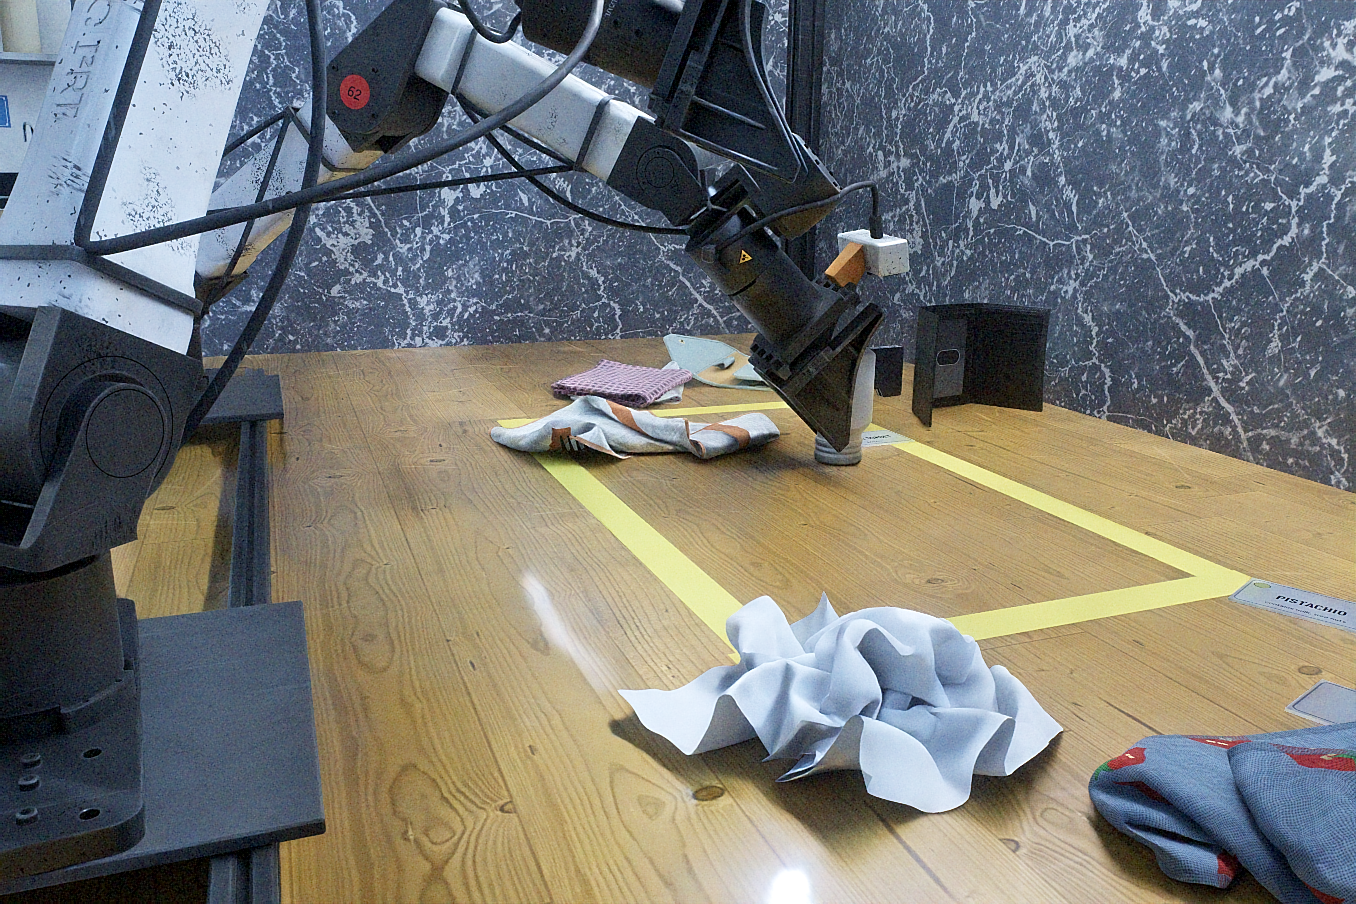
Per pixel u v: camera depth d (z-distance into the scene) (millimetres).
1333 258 821
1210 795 377
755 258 809
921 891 352
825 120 1543
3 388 355
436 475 836
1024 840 380
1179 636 554
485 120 413
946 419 1058
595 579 623
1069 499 794
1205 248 934
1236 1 885
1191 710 476
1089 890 353
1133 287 1016
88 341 363
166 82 391
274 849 337
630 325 1563
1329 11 808
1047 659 526
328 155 861
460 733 449
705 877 358
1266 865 347
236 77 420
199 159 408
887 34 1376
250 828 337
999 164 1187
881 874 360
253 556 605
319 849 369
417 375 1254
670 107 644
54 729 374
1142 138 991
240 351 404
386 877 355
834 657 419
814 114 1550
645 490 803
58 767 351
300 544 675
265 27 1302
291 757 379
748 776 419
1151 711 475
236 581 558
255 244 916
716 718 417
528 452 909
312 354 1391
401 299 1435
